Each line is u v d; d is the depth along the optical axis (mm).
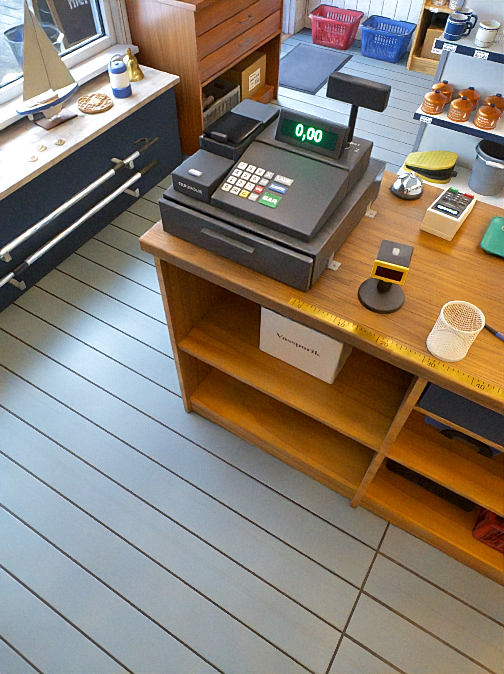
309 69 3818
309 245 1028
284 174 1094
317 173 1083
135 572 1568
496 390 930
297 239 1040
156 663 1418
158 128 2668
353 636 1464
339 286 1099
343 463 1698
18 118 2216
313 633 1467
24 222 2148
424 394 1081
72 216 2385
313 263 1030
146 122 2563
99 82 2541
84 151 2276
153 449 1833
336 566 1583
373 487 1645
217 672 1405
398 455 1335
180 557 1597
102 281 2378
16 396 1972
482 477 1298
